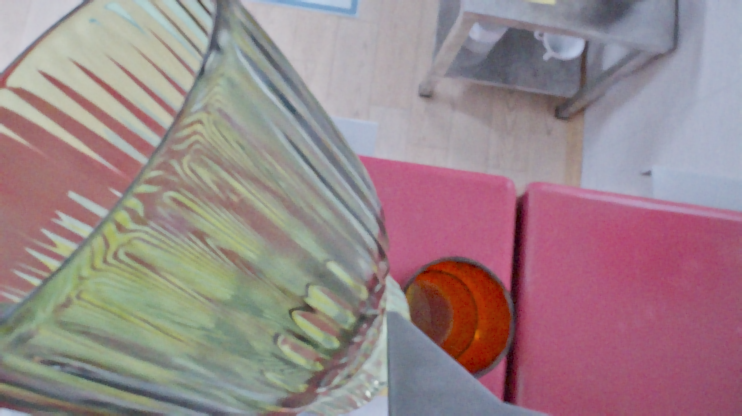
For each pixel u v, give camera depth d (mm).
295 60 1525
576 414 462
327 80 1526
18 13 1454
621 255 492
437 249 473
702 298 494
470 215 482
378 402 443
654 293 490
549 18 1123
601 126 1430
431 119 1543
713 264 502
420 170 485
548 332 471
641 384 473
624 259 492
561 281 481
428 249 472
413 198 478
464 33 1196
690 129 1084
